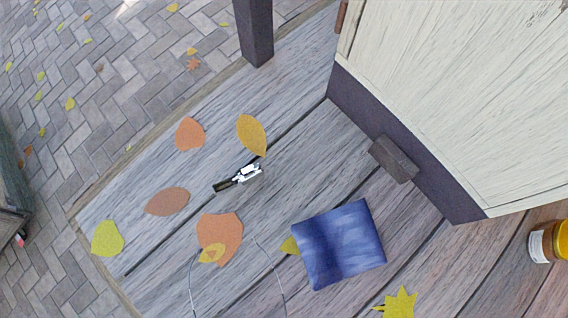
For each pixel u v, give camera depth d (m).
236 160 0.528
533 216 0.497
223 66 1.737
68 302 1.336
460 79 0.280
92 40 1.809
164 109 1.661
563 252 0.381
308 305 0.462
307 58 0.585
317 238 0.471
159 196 0.506
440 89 0.315
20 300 1.305
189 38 1.794
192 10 1.857
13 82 1.732
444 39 0.263
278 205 0.508
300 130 0.544
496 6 0.190
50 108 1.666
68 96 1.689
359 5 0.326
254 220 0.500
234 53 1.764
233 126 0.545
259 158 0.530
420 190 0.511
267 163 0.527
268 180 0.519
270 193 0.513
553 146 0.220
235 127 0.544
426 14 0.259
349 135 0.542
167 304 0.457
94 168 1.562
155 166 0.523
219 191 0.469
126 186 0.512
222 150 0.533
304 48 0.591
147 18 1.847
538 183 0.263
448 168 0.400
